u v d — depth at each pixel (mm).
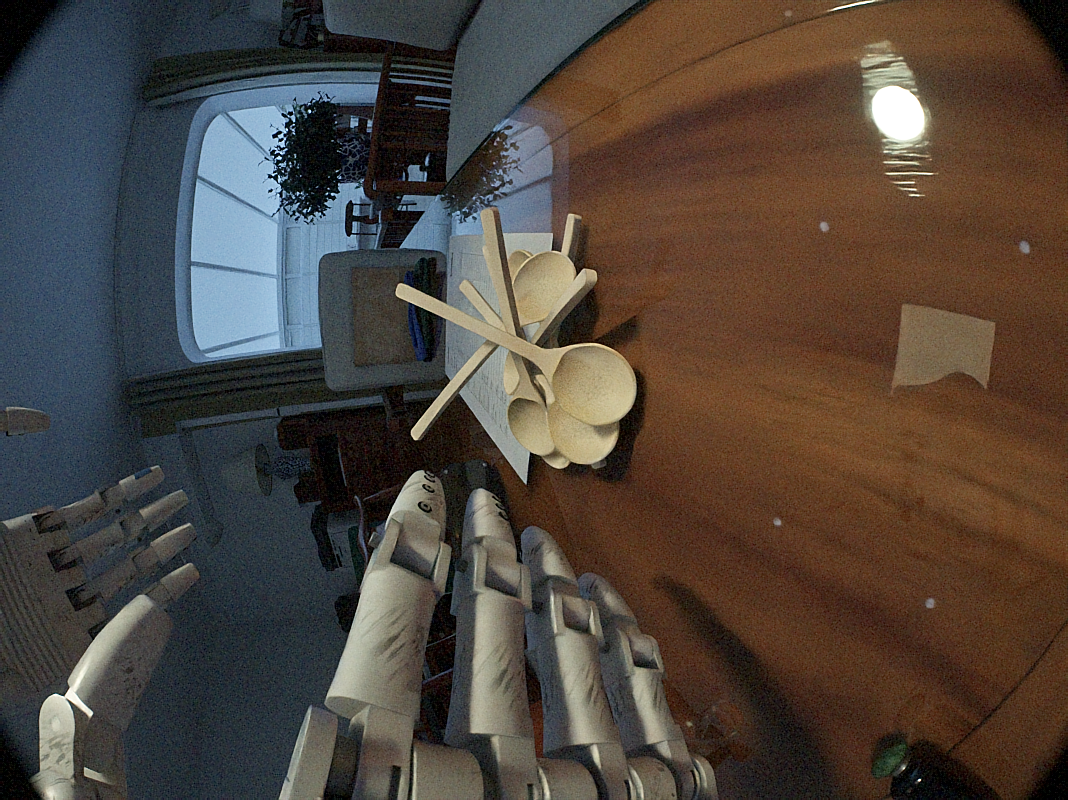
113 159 792
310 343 5554
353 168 1128
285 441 1999
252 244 3876
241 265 3641
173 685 1062
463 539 87
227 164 2693
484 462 389
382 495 929
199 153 1461
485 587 67
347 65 1476
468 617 61
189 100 1095
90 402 999
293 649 2200
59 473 676
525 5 409
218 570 2096
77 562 63
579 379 193
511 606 66
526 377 217
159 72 755
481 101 636
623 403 181
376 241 1536
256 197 3702
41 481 531
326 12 518
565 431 210
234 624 2207
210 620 1926
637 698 61
